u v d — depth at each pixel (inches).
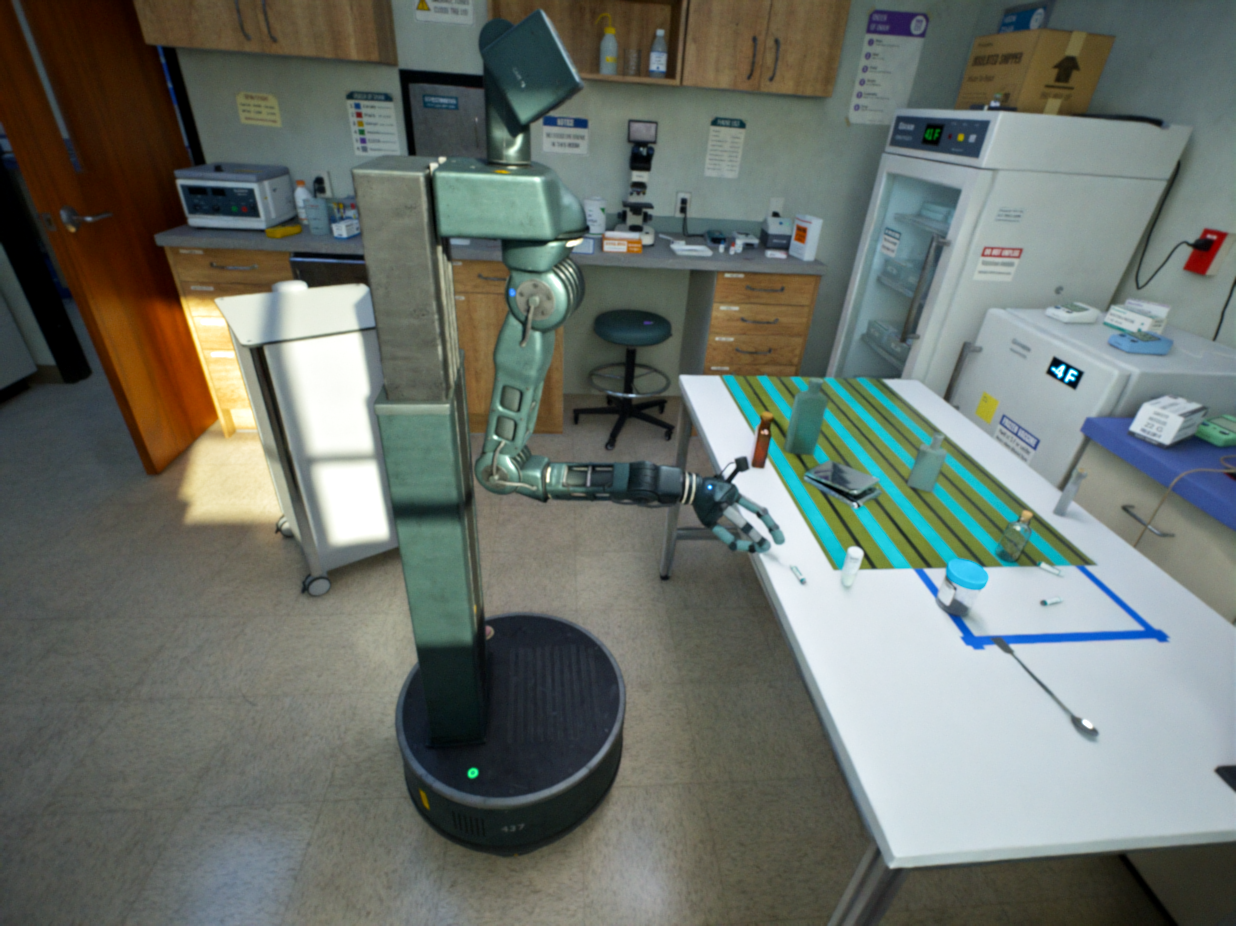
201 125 104.03
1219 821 27.94
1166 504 49.07
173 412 101.98
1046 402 62.37
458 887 50.47
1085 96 73.65
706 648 74.56
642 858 53.32
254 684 66.06
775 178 116.45
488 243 100.11
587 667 58.76
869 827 28.63
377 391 70.44
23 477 96.05
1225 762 30.64
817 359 137.32
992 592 40.78
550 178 31.31
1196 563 46.71
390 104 104.76
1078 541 46.56
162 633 71.24
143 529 87.07
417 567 40.95
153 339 96.83
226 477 99.61
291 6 86.99
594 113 108.15
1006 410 67.96
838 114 111.61
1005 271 73.90
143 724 61.21
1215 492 44.31
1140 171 69.07
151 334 96.35
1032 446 64.14
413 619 43.36
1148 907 52.51
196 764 58.02
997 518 48.52
